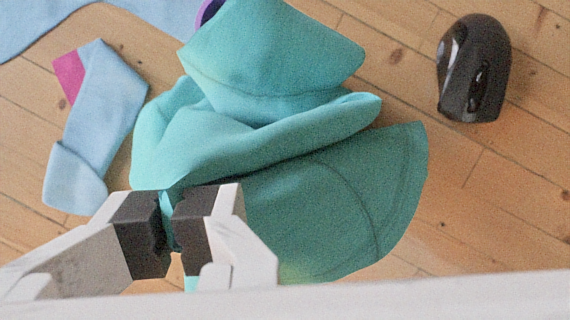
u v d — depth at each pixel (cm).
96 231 8.3
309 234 14.2
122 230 8.7
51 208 39.2
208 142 14.4
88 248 8.1
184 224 8.6
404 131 27.7
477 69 33.6
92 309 5.2
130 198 9.5
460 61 33.8
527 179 37.6
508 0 36.3
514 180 37.6
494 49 33.4
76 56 37.7
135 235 8.8
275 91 22.0
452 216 38.1
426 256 38.4
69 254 7.8
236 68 20.7
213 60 20.7
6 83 38.3
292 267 15.0
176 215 8.7
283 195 13.1
